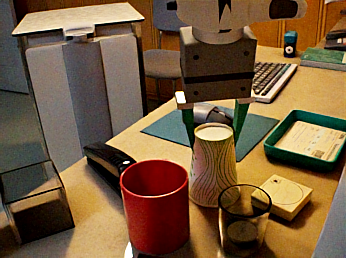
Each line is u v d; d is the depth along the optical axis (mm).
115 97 1208
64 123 1207
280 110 803
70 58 1096
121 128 1268
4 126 2456
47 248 461
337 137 675
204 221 498
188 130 486
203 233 478
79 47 1085
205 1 332
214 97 434
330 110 793
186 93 426
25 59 1081
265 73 977
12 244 467
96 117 1207
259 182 572
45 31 1132
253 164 618
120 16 1260
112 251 455
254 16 347
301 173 587
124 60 1156
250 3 335
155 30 2458
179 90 2583
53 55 1092
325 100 843
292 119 743
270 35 2060
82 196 559
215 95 432
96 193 565
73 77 1126
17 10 3120
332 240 199
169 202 409
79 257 446
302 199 496
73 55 1092
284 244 451
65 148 1251
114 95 1204
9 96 2967
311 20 1898
